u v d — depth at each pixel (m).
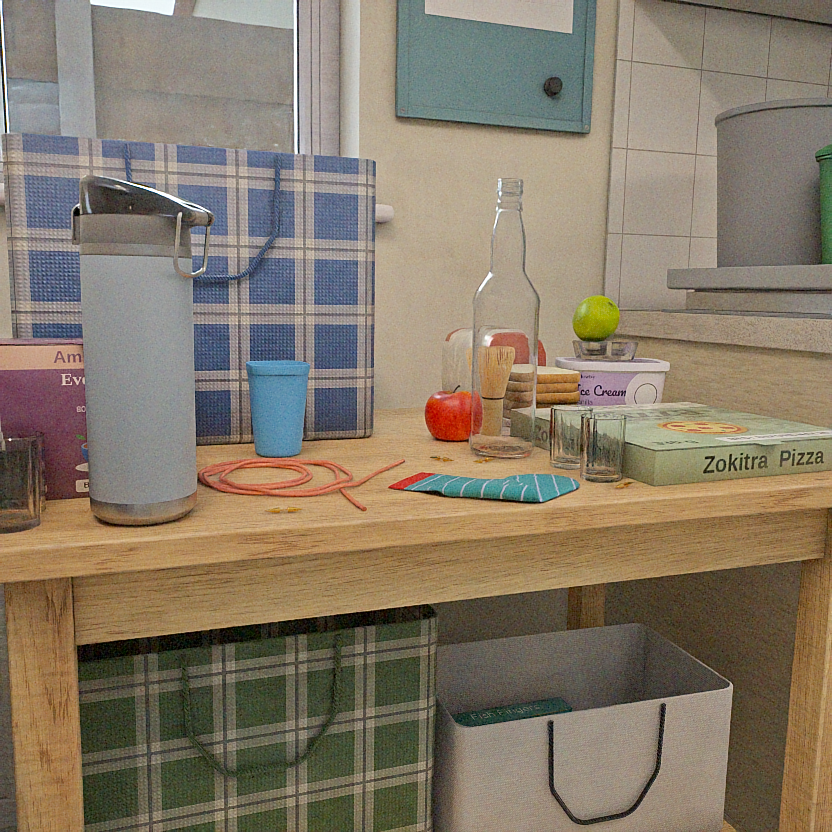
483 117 1.396
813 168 1.268
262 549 0.627
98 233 0.587
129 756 0.828
